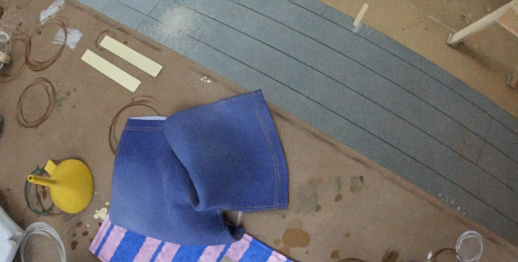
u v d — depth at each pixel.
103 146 0.571
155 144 0.562
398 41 1.554
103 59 0.612
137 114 0.580
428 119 1.455
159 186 0.537
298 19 1.610
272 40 1.590
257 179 0.530
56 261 0.524
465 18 1.570
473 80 1.485
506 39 1.530
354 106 1.490
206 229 0.506
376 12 1.598
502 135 1.411
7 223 0.519
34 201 0.554
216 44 1.603
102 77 0.604
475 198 1.352
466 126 1.435
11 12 0.674
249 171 0.526
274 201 0.527
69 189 0.516
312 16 1.610
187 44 1.613
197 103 0.578
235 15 1.636
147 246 0.521
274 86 1.534
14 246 0.474
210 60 1.584
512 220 1.309
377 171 0.532
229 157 0.522
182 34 1.629
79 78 0.608
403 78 1.508
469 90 1.475
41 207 0.550
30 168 0.570
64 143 0.577
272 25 1.610
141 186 0.540
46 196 0.555
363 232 0.511
